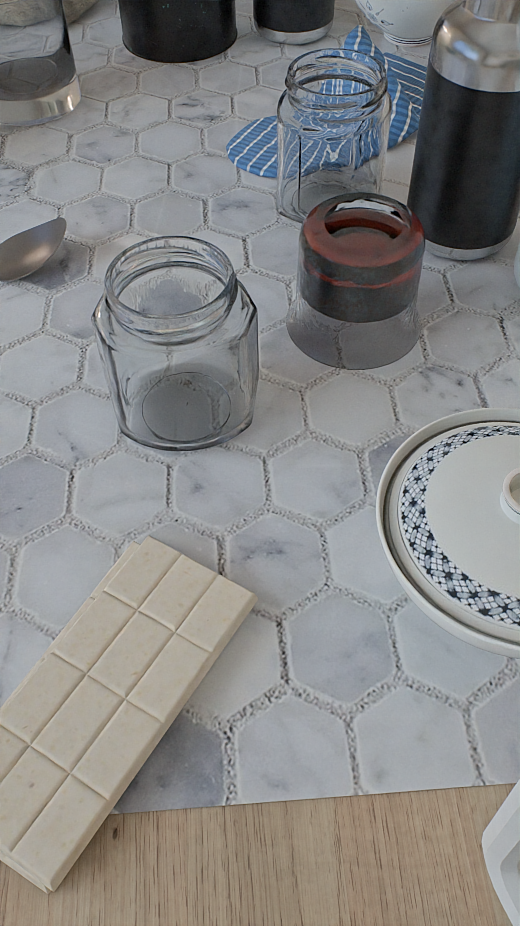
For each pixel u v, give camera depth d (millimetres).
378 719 331
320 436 424
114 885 295
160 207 551
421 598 303
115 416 435
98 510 397
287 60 675
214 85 651
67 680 330
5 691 341
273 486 405
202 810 311
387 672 343
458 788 315
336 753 323
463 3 416
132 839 305
